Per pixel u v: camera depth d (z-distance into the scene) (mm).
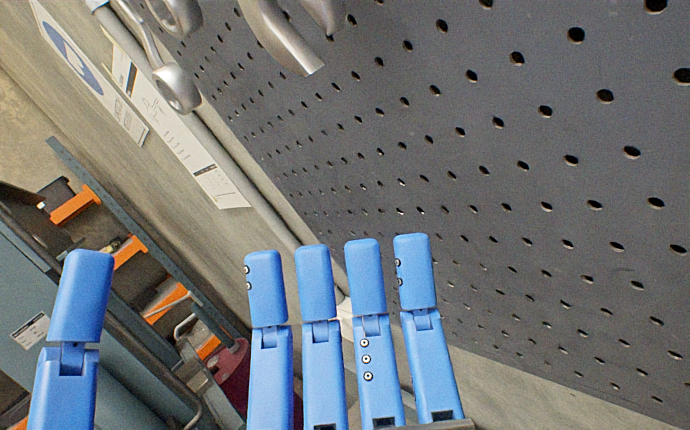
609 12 141
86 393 130
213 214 997
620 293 224
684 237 177
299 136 362
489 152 221
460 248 304
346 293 666
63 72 1126
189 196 1060
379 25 215
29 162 2639
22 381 925
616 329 246
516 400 480
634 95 153
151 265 2949
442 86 213
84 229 2768
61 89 1382
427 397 155
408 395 774
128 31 537
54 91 1553
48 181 2682
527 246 251
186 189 1024
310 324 179
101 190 2368
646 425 331
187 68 435
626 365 262
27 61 1506
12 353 918
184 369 1595
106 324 1057
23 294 927
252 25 199
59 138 2712
